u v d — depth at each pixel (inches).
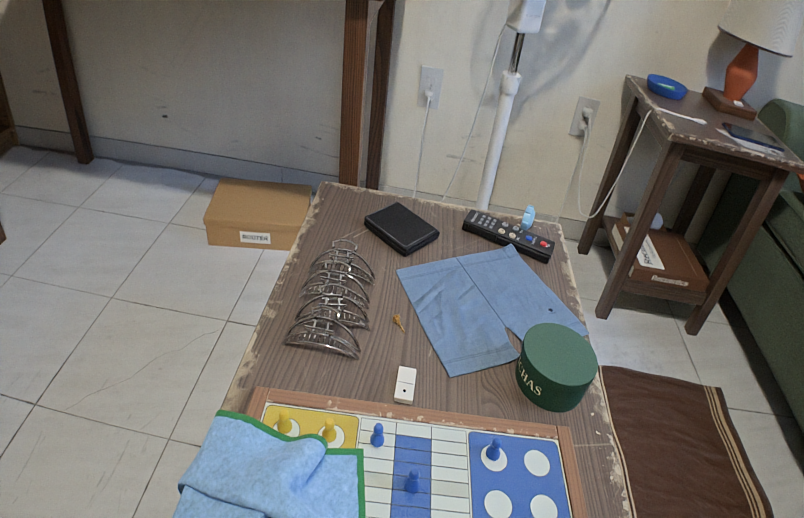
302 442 20.04
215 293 51.16
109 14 56.65
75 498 33.53
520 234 34.66
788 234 47.60
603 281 61.93
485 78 57.35
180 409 40.57
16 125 66.59
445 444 21.87
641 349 53.61
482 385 25.23
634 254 51.03
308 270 30.00
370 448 21.23
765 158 42.34
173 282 51.48
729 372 52.67
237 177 68.00
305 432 21.36
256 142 65.01
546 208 66.24
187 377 43.03
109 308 47.49
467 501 20.03
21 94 63.66
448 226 35.65
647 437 44.57
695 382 50.89
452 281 30.95
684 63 53.62
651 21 51.60
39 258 51.13
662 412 47.00
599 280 61.97
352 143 40.24
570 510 20.26
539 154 61.99
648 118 50.19
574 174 63.03
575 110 58.17
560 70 55.88
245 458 19.66
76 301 47.47
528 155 62.22
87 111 64.48
